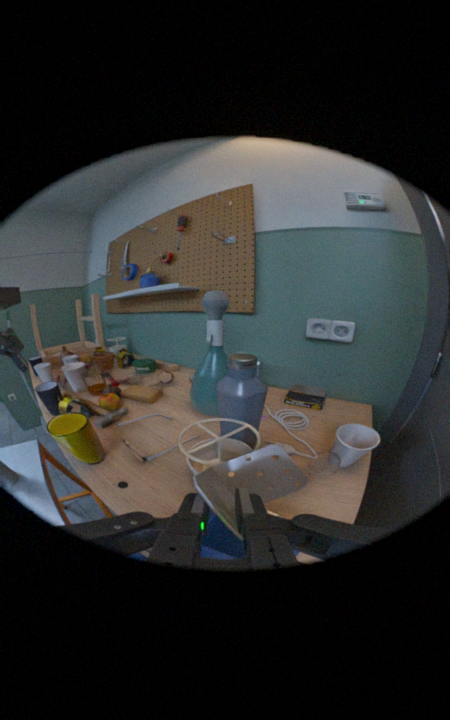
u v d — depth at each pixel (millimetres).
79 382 512
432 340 319
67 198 562
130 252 774
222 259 543
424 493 116
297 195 344
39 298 1000
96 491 173
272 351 593
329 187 280
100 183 525
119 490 189
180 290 657
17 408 929
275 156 259
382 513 168
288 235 430
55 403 358
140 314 897
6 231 425
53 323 1176
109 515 413
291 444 336
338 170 216
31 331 1019
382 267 340
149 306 803
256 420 292
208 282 601
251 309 557
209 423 417
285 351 570
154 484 219
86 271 1192
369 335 425
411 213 204
